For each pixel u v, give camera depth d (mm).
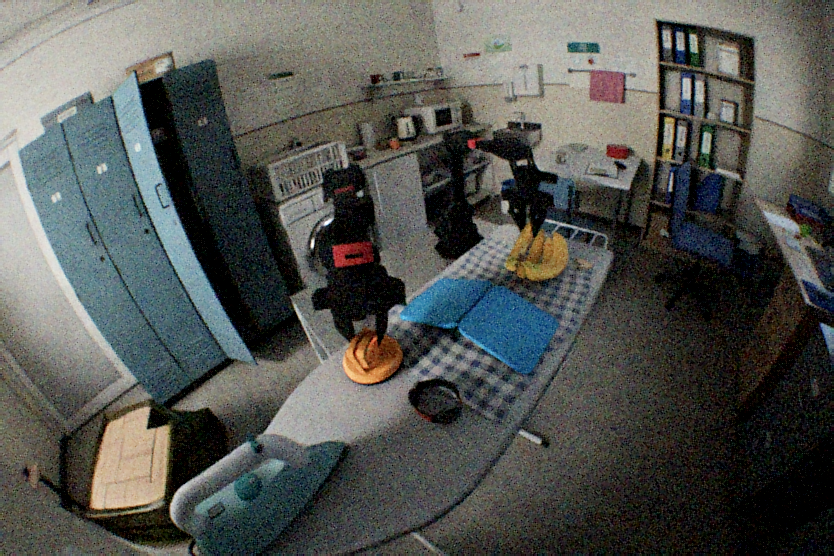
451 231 1153
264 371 1739
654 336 1496
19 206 741
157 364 1365
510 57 2465
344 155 1933
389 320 670
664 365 1315
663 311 1636
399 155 2313
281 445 318
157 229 1225
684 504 708
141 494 614
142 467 710
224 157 1415
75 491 775
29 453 579
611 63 1889
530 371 495
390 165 2235
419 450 414
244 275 1713
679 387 1176
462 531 903
